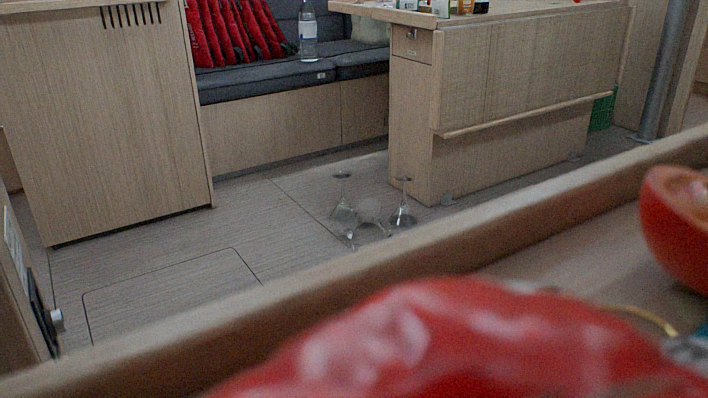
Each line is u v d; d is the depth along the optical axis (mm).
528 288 100
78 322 1445
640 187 254
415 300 81
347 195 2132
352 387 67
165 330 146
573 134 2358
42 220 1720
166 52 1730
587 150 2518
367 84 2521
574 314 79
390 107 2062
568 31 1967
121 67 1672
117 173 1796
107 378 134
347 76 2431
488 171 2128
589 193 229
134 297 1544
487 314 77
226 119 2198
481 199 2071
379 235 1837
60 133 1649
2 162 2128
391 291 85
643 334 81
